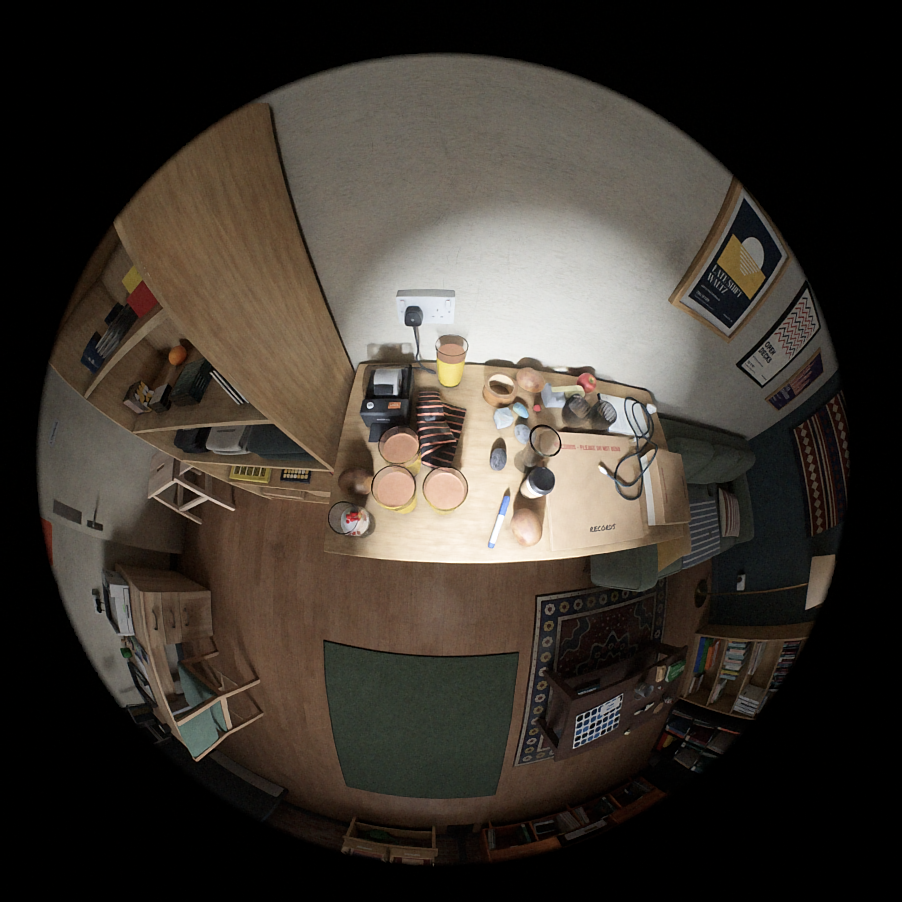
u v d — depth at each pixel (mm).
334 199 260
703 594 1108
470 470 616
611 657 1065
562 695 799
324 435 604
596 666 1051
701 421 895
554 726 794
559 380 735
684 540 848
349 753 754
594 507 569
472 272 457
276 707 854
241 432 649
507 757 776
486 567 1346
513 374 735
